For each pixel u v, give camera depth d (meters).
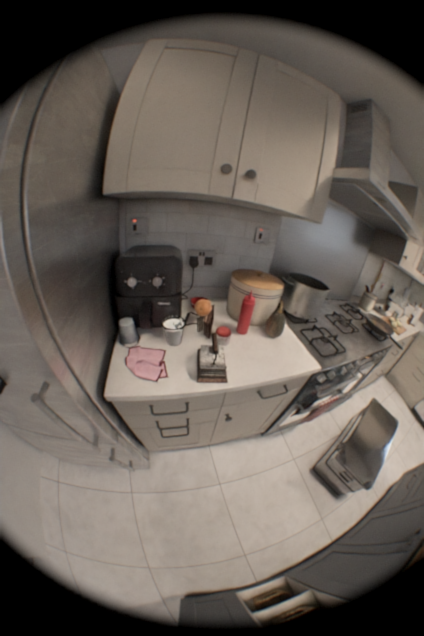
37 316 0.192
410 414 1.251
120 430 0.542
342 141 0.556
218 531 0.554
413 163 0.472
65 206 0.223
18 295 0.141
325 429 1.251
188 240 0.812
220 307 0.949
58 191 0.180
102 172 0.338
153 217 0.696
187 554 0.375
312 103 0.246
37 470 0.452
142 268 0.546
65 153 0.141
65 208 0.225
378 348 0.871
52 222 0.196
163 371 0.552
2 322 0.137
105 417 0.454
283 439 1.182
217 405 0.641
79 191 0.257
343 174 0.420
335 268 1.160
